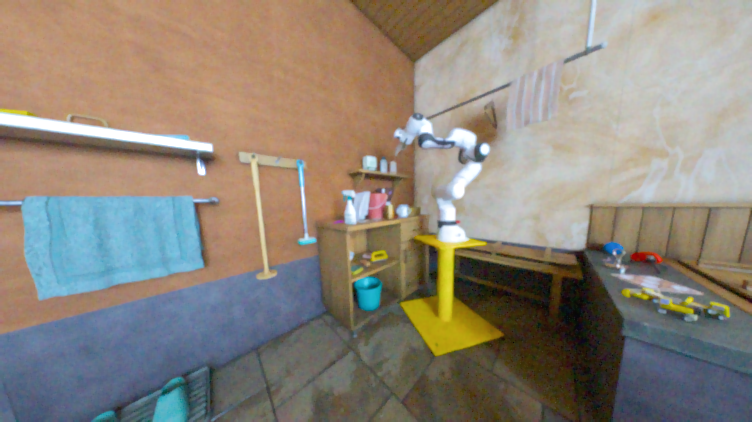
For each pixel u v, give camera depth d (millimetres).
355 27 1409
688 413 464
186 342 859
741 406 414
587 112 1125
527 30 1287
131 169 713
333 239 1122
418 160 2075
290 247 1174
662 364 485
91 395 685
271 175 1066
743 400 412
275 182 1083
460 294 1594
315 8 1179
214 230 902
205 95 845
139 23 702
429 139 1019
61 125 520
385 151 1756
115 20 664
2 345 564
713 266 795
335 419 704
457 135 1082
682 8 875
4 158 547
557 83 1007
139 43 705
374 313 1225
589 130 1127
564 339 1060
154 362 791
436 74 1811
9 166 553
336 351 1026
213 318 923
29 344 594
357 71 1452
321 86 1246
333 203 1381
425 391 797
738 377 413
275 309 1135
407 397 775
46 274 558
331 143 1332
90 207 598
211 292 911
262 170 1031
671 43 904
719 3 813
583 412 701
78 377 662
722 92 828
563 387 795
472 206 1691
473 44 1544
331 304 1248
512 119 1168
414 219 1423
